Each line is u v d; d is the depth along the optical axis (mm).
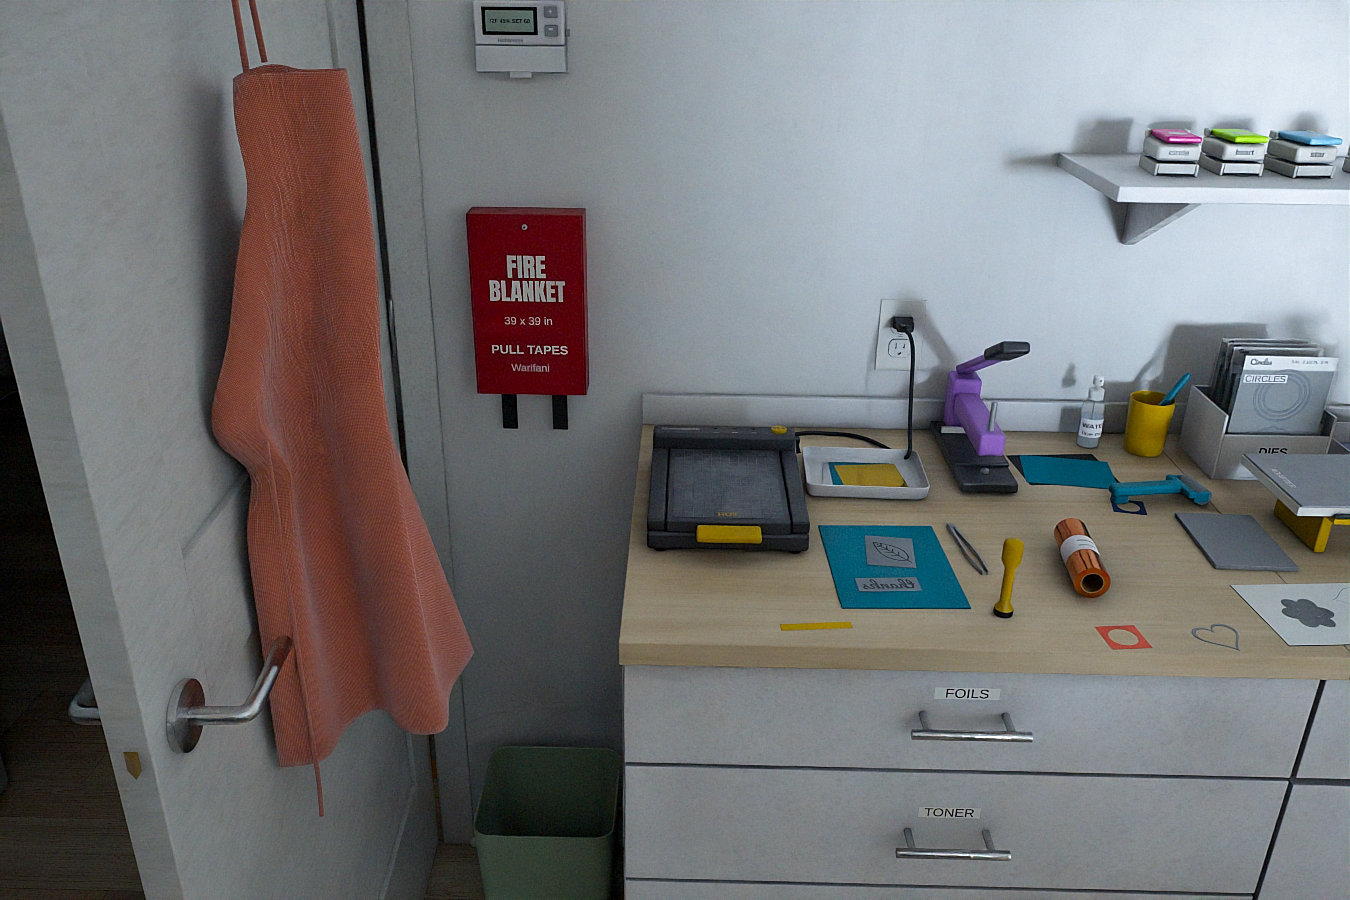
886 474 1592
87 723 955
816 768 1330
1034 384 1741
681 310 1704
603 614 1937
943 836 1365
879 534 1434
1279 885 1385
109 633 855
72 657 2702
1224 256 1649
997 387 1744
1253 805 1333
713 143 1599
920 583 1324
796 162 1607
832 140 1593
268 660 1021
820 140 1594
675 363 1740
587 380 1725
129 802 925
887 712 1289
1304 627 1247
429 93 1579
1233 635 1233
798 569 1355
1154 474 1612
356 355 1070
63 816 2210
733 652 1211
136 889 2042
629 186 1627
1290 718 1279
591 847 1769
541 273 1632
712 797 1348
